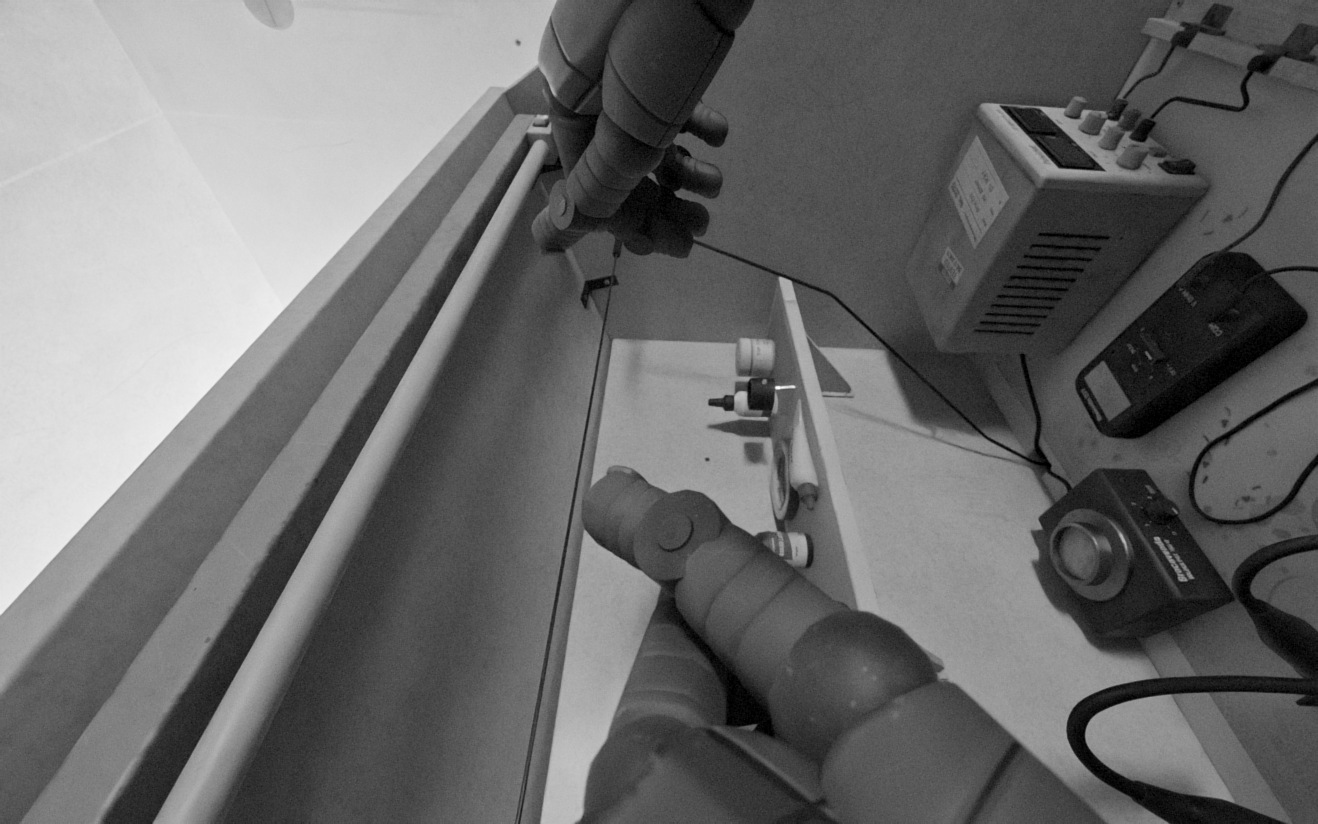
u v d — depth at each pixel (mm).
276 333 249
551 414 523
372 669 259
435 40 1283
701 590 77
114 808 138
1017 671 472
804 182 606
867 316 749
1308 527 372
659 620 92
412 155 1481
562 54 147
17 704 142
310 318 258
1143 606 436
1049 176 433
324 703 231
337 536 202
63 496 1194
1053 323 563
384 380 263
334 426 231
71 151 1186
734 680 114
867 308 739
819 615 68
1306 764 368
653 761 57
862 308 739
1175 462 469
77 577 162
